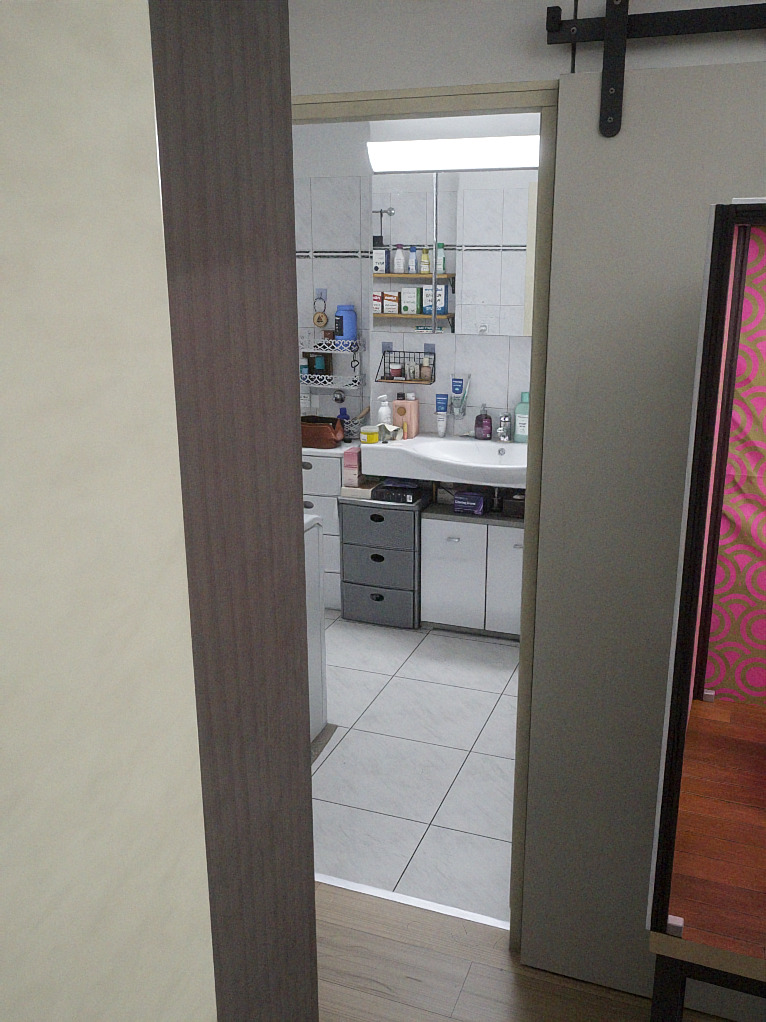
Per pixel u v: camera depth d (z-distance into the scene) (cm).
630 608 200.7
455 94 190.0
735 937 123.1
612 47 172.8
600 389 190.7
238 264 62.1
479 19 185.5
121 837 17.1
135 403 16.2
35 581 14.3
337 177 439.8
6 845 14.2
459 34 187.6
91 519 15.4
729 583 178.7
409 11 189.9
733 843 141.9
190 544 59.9
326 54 198.2
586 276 185.8
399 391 447.5
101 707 16.1
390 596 433.4
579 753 214.1
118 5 14.8
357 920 252.2
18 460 13.7
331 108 199.8
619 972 225.8
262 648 70.8
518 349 421.7
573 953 229.1
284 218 67.5
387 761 327.8
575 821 219.2
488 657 407.2
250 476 66.5
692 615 111.0
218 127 58.2
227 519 64.0
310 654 330.0
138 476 16.5
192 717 19.0
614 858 218.1
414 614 433.4
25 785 14.5
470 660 404.5
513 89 185.8
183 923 19.5
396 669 396.6
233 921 70.7
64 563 14.8
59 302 14.2
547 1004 224.4
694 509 107.7
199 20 55.2
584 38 175.9
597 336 188.1
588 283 186.0
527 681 219.1
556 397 194.4
